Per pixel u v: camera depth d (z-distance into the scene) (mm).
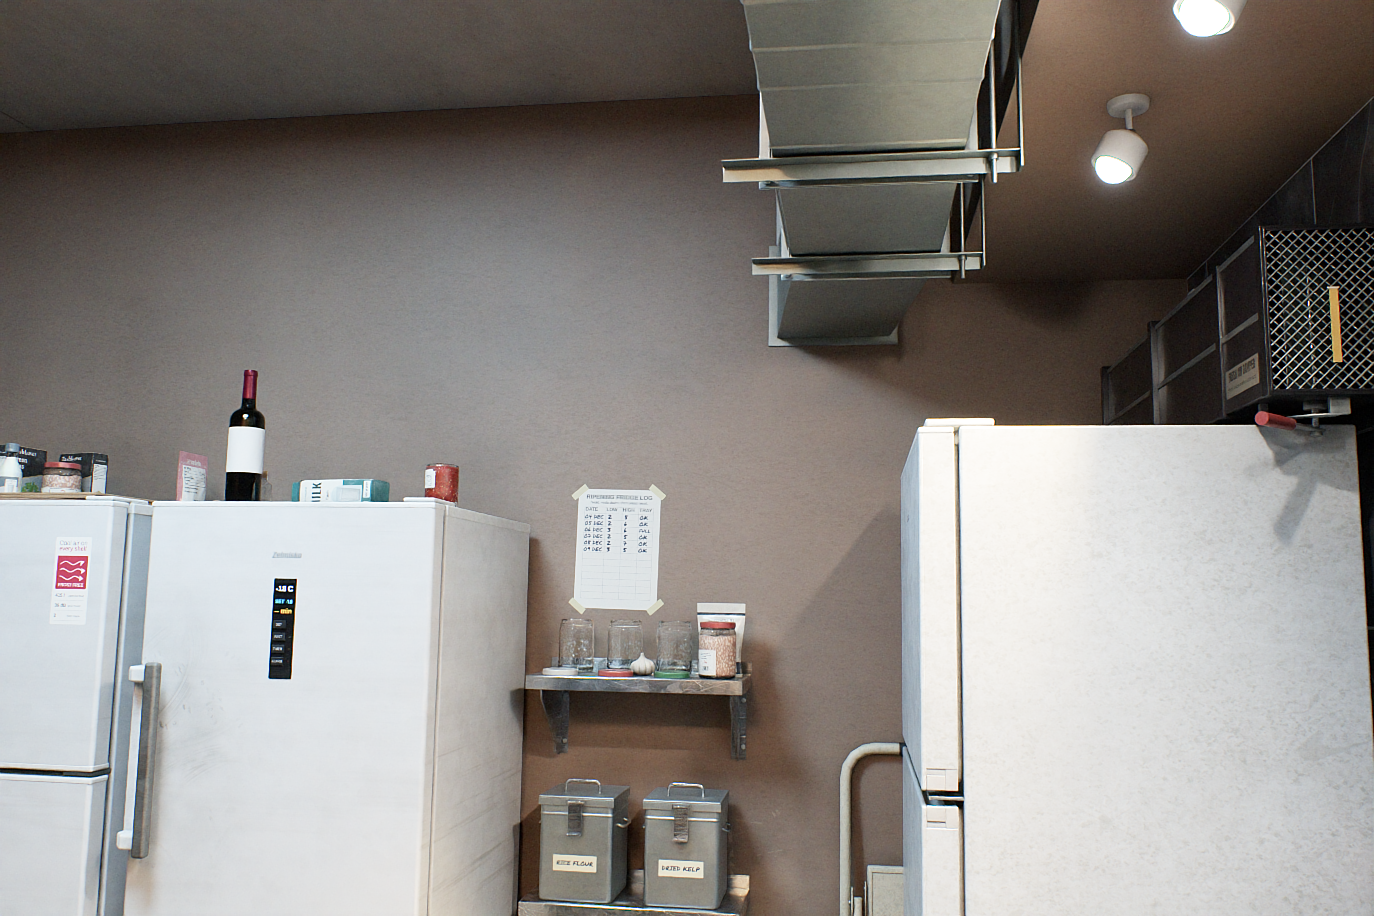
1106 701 1719
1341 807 1653
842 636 2719
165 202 3139
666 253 2908
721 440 2824
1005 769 1728
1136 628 1727
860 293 2407
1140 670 1718
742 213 2892
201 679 2211
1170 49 1592
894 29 1292
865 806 2661
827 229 1995
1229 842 1669
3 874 2208
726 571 2780
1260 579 1710
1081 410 2706
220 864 2157
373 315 3003
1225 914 1657
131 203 3154
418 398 2955
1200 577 1723
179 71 2848
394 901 2099
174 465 3031
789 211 1906
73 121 3162
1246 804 1672
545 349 2922
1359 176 1772
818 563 2750
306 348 3019
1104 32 1548
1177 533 1736
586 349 2905
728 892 2634
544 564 2848
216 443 3022
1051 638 1743
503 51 2722
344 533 2207
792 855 2670
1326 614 1690
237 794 2170
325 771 2150
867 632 2712
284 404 3007
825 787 2679
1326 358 1731
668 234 2914
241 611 2217
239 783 2172
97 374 3100
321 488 2472
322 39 2674
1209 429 1749
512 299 2952
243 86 2929
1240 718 1689
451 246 2997
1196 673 1706
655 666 2771
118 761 2291
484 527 2478
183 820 2179
